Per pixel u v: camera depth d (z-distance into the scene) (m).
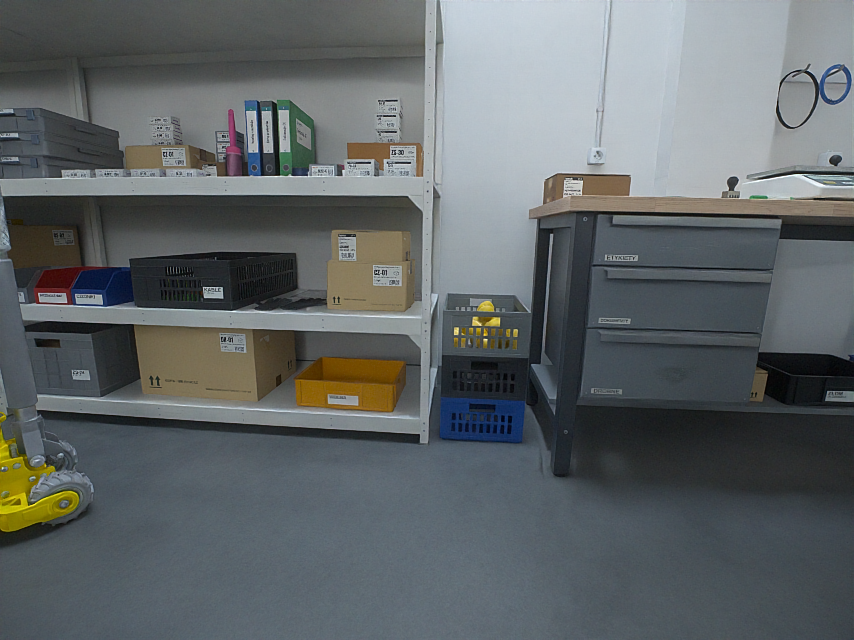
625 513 1.096
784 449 1.433
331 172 1.323
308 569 0.897
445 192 1.848
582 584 0.868
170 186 1.337
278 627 0.760
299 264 1.970
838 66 1.554
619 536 1.011
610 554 0.952
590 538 1.004
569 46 1.688
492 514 1.089
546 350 1.665
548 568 0.911
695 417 1.690
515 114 1.758
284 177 1.302
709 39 1.536
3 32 1.564
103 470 1.243
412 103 1.783
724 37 1.530
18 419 1.006
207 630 0.748
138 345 1.557
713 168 1.627
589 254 1.119
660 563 0.925
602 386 1.185
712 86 1.568
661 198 1.037
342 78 1.786
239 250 1.980
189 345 1.531
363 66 1.769
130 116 1.893
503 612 0.801
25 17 1.455
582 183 1.398
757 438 1.513
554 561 0.931
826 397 1.319
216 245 1.985
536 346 1.731
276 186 1.309
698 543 0.986
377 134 1.637
